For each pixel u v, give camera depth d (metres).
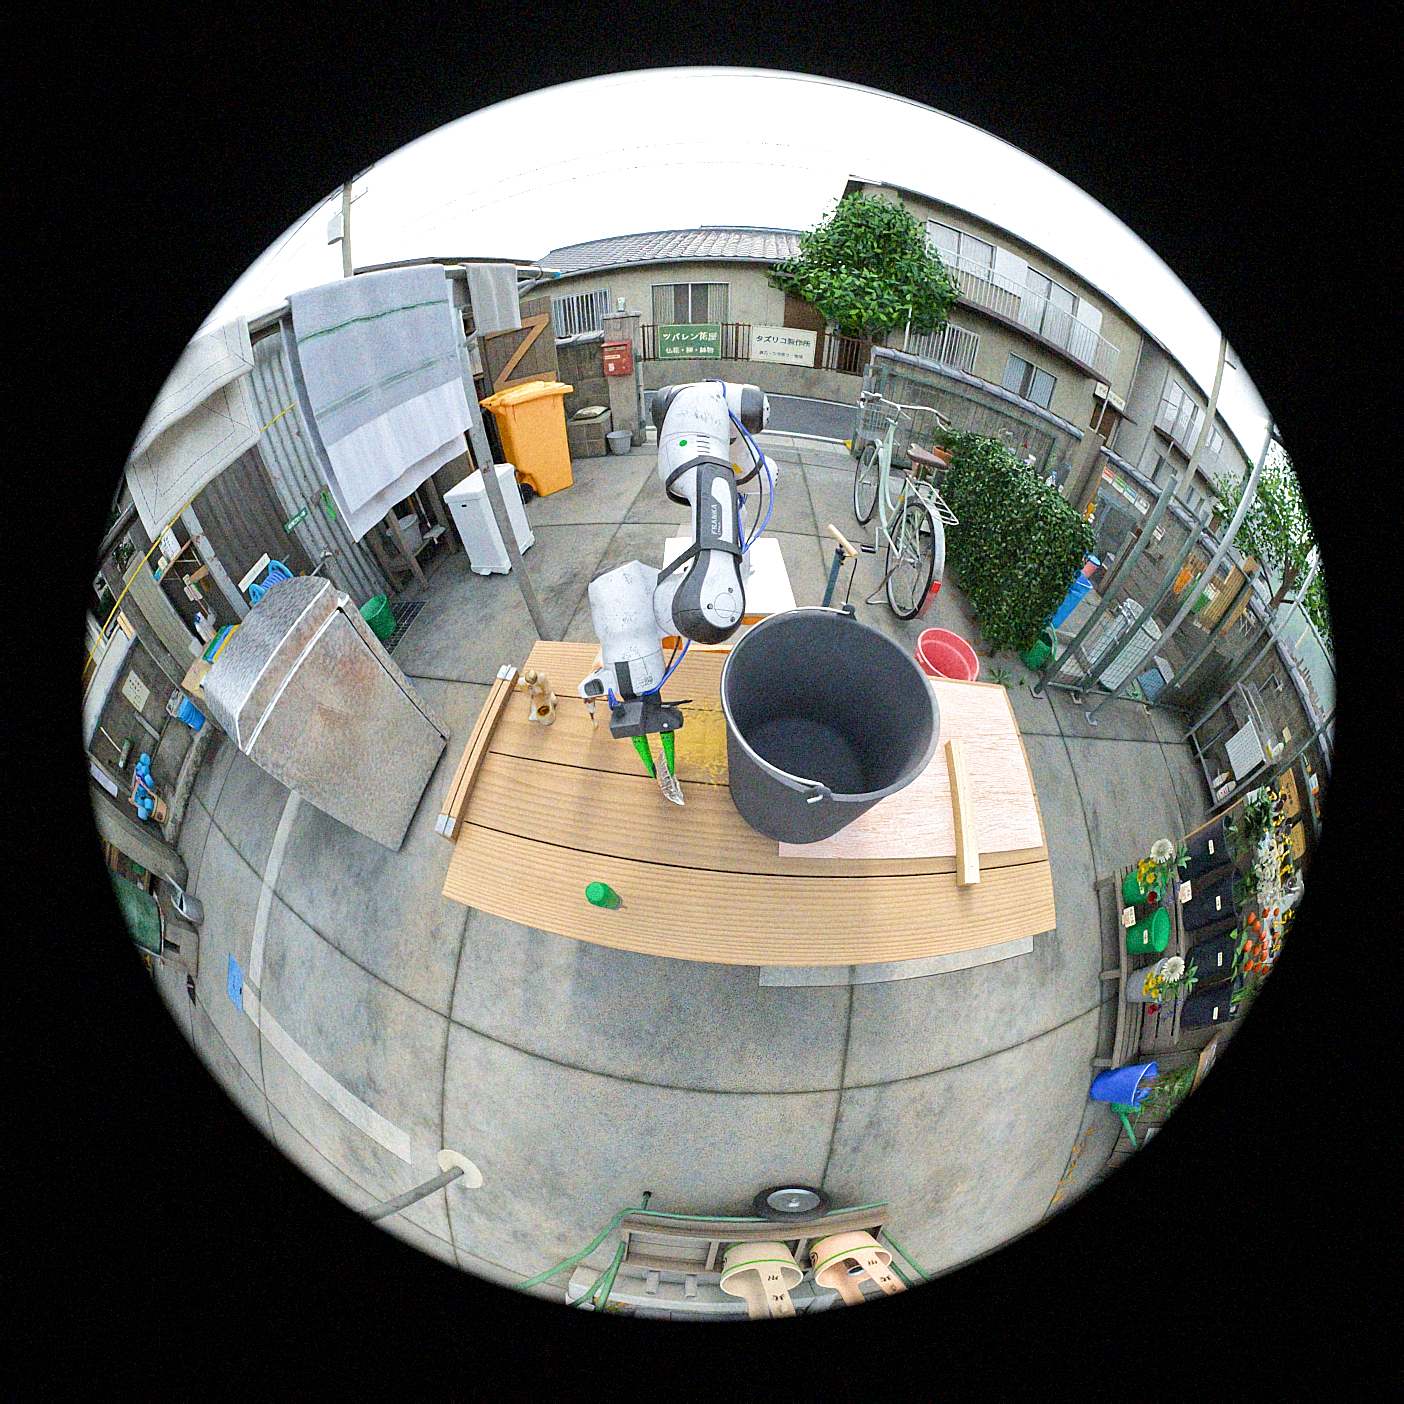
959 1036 0.838
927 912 0.539
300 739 0.744
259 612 0.765
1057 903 1.083
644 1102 0.774
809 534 2.579
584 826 0.641
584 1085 0.796
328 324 0.141
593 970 1.068
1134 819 1.235
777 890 0.581
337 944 0.918
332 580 1.638
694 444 0.488
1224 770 1.084
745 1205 0.465
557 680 0.830
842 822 0.505
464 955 1.037
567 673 0.842
